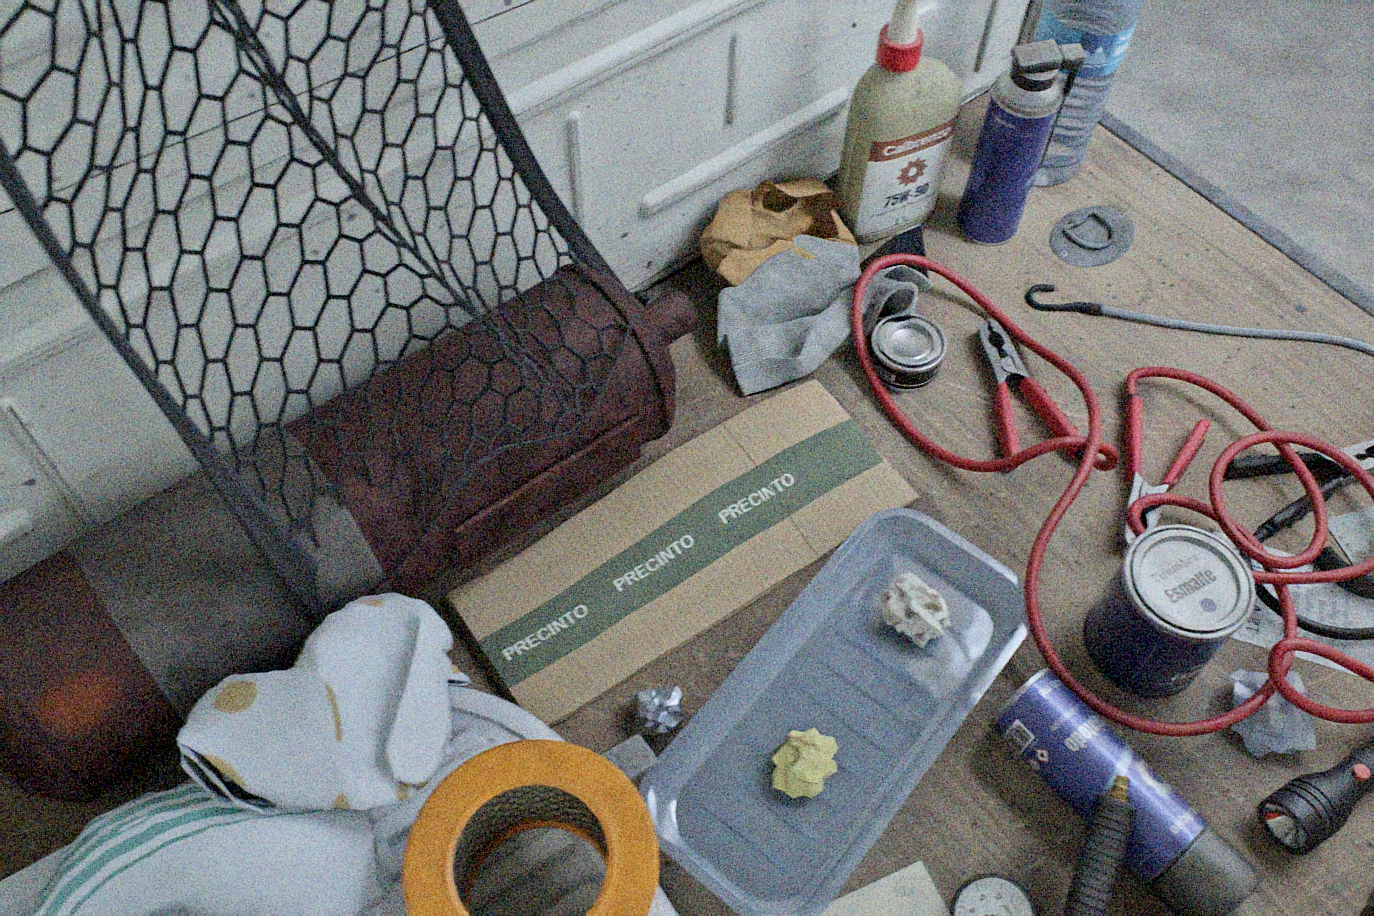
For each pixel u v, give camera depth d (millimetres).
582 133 1032
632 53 993
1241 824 951
